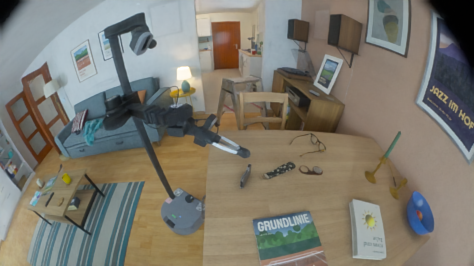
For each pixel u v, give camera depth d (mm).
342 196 523
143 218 1311
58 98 1740
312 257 386
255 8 2812
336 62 1004
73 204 1111
